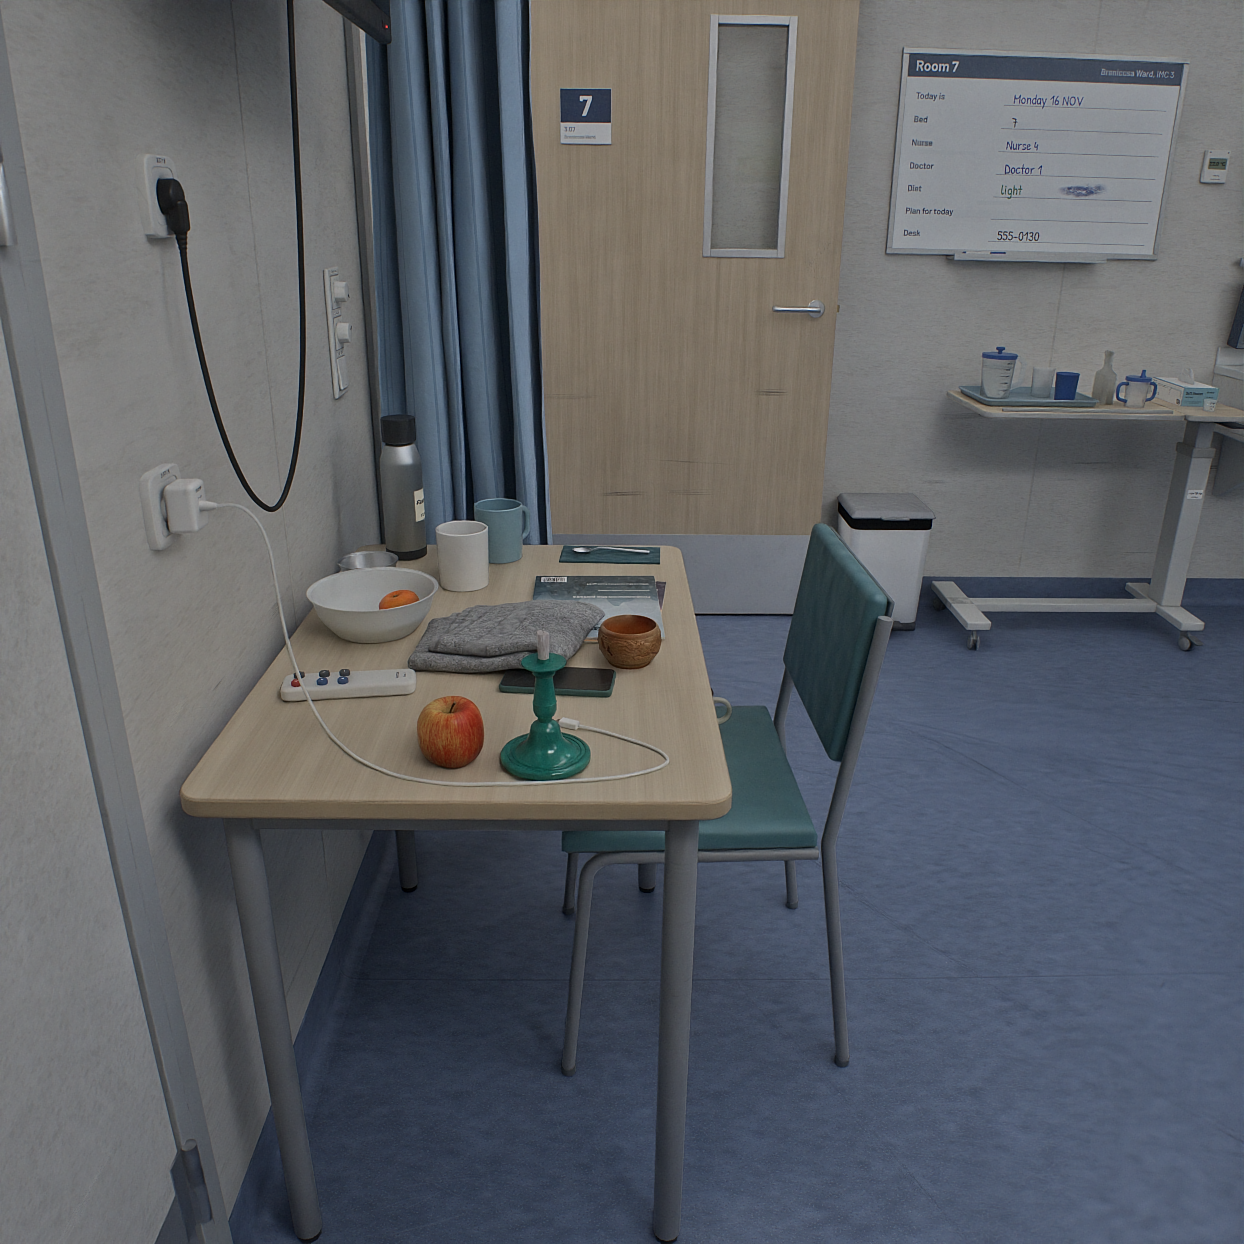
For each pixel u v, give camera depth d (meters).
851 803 2.469
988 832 2.354
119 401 1.020
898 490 3.608
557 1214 1.436
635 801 1.088
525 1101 1.625
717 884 2.166
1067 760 2.670
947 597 3.513
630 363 3.287
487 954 1.953
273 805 1.083
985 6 3.047
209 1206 1.174
